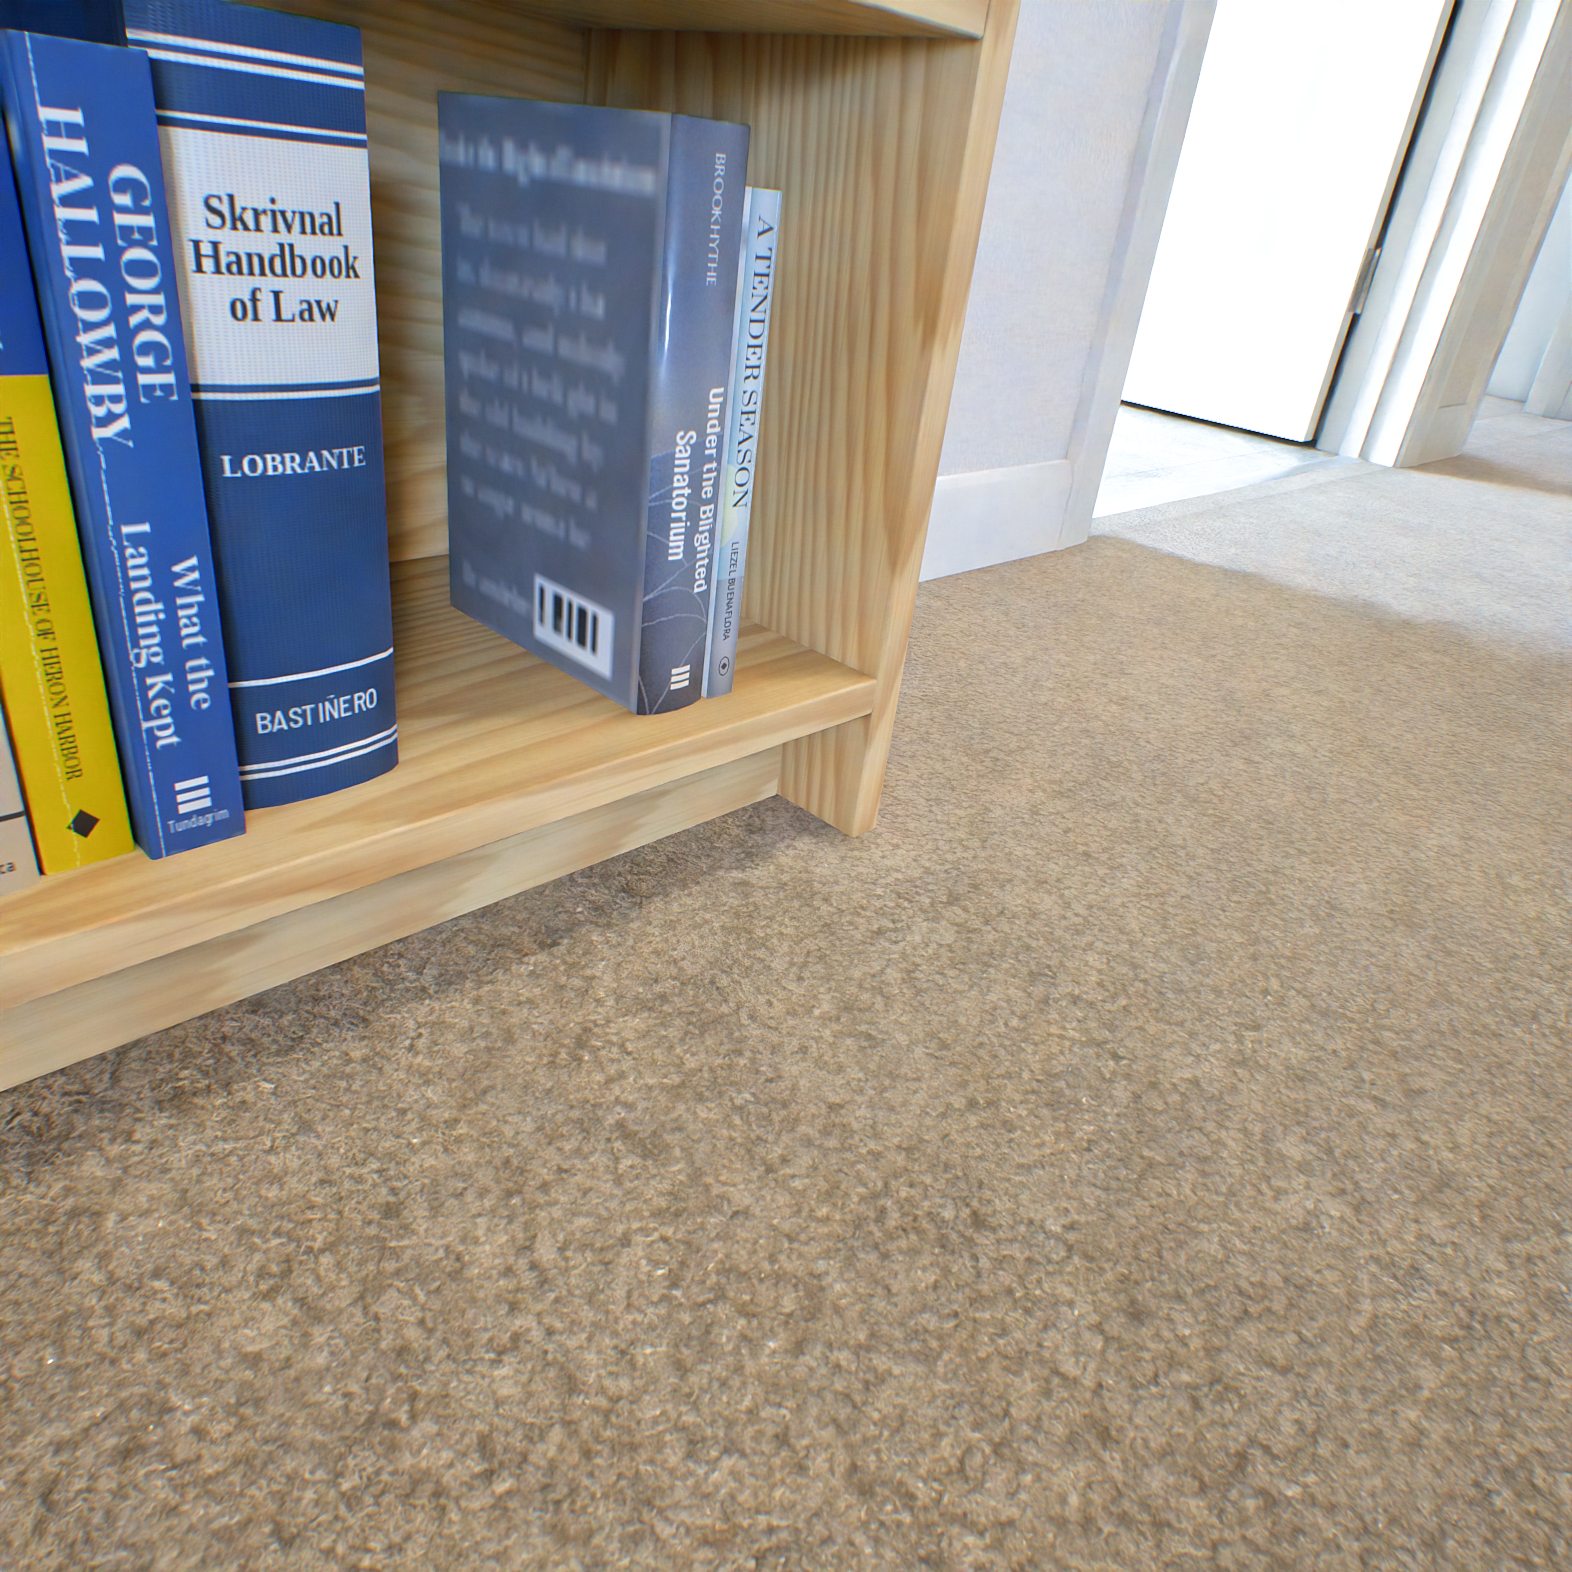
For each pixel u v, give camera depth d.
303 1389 0.295
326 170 0.308
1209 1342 0.339
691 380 0.412
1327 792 0.689
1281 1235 0.378
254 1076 0.388
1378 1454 0.313
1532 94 1.540
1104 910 0.543
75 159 0.260
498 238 0.449
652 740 0.451
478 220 0.455
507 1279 0.330
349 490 0.349
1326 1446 0.314
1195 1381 0.327
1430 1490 0.306
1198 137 1.805
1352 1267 0.370
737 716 0.480
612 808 0.520
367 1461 0.281
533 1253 0.339
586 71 0.563
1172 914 0.547
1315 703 0.820
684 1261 0.342
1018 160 0.855
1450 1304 0.361
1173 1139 0.412
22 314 0.271
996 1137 0.403
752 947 0.485
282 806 0.377
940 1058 0.436
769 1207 0.364
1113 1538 0.285
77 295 0.271
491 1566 0.263
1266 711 0.795
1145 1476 0.300
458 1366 0.305
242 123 0.289
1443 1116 0.440
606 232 0.405
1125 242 0.982
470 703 0.461
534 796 0.409
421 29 0.504
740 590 0.478
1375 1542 0.292
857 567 0.525
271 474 0.330
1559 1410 0.332
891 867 0.555
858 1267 0.348
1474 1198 0.404
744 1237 0.353
